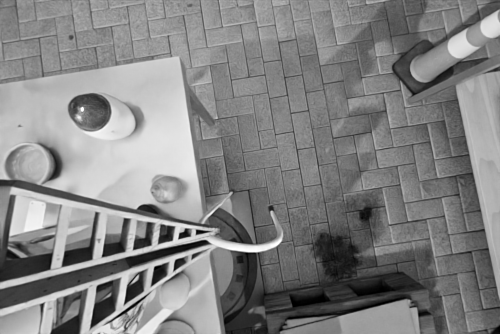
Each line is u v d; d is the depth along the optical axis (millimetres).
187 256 125
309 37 1025
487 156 778
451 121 1006
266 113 1009
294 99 1015
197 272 466
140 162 477
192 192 474
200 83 1015
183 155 478
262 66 1019
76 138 479
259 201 991
